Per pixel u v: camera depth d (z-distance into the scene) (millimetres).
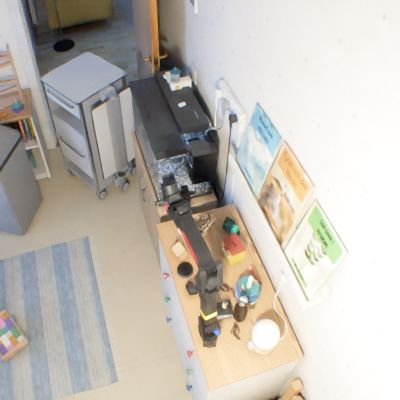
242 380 1625
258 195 1624
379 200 972
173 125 2002
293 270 1424
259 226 1846
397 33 754
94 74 2612
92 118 2485
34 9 4489
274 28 1264
